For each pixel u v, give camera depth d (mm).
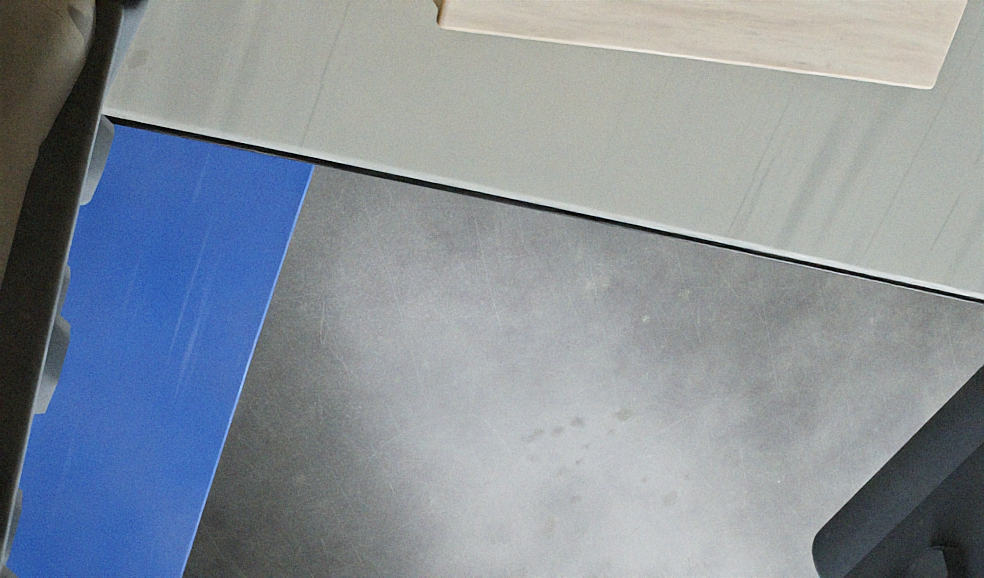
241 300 671
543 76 488
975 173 568
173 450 699
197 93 452
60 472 685
